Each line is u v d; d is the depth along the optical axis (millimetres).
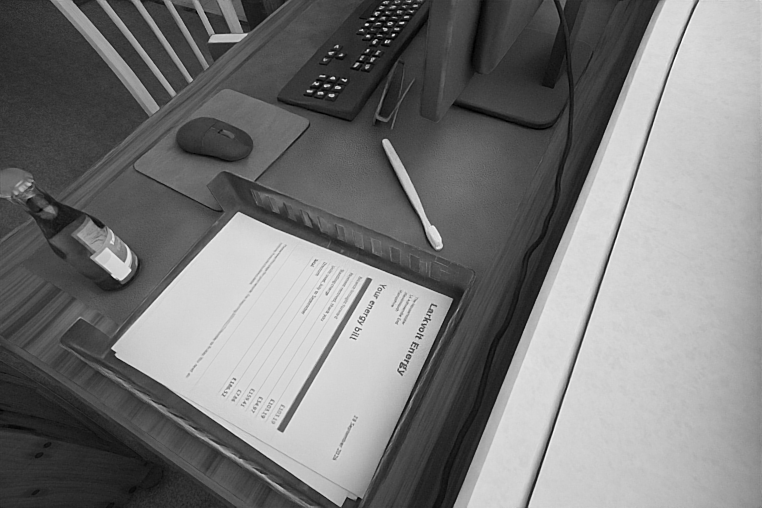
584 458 245
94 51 2205
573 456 246
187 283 498
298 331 456
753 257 306
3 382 953
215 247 524
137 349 458
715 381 263
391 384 419
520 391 267
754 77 406
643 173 354
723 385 261
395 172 566
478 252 502
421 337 443
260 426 407
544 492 237
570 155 575
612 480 238
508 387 271
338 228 536
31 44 2248
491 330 450
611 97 632
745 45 431
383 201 555
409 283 478
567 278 307
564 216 522
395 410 406
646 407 257
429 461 388
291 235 526
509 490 239
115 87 2026
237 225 540
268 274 497
